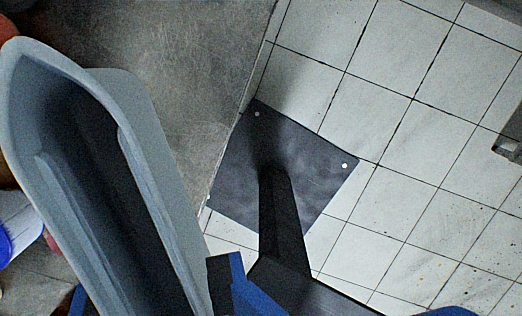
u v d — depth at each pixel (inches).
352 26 48.11
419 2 46.81
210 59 16.97
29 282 22.12
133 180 8.73
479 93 50.75
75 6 16.32
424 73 50.01
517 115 51.70
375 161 54.91
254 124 52.88
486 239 59.21
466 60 49.21
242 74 17.18
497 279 61.98
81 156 6.78
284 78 50.86
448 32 48.00
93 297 3.91
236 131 53.36
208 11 16.22
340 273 62.57
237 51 16.80
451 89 50.67
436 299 63.93
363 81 50.66
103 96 3.29
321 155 54.29
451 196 56.62
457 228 58.64
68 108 7.41
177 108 17.87
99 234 4.90
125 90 5.49
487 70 49.60
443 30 47.94
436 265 61.35
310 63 50.01
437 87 50.64
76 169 4.98
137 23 16.50
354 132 53.37
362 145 54.06
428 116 52.16
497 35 47.95
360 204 57.63
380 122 52.70
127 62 17.15
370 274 62.44
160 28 16.55
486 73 49.74
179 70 17.20
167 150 7.08
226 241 60.95
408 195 56.79
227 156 54.83
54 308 22.80
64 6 16.34
